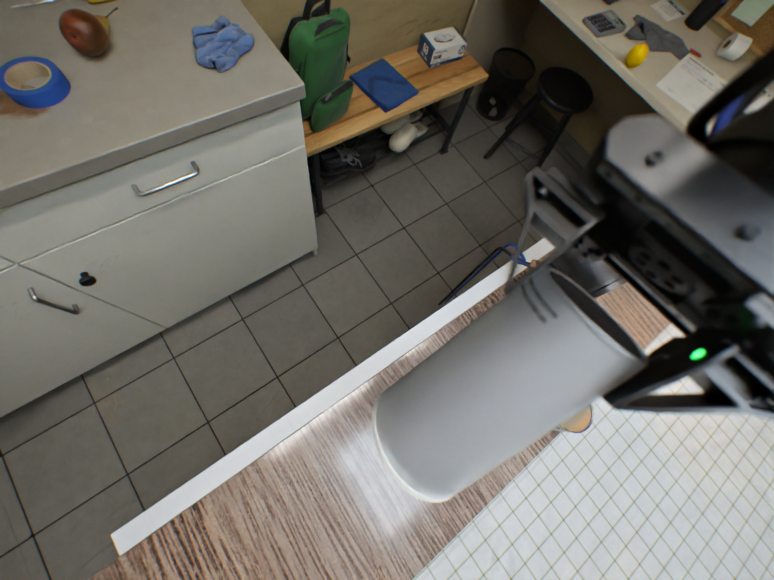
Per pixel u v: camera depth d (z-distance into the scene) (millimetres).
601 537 489
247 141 734
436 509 468
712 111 109
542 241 659
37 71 573
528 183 153
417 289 1544
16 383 956
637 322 626
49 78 554
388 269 1555
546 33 1725
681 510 520
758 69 90
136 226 745
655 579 481
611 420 552
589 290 440
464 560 452
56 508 1079
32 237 621
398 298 1515
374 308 1480
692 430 569
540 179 152
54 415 1162
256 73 662
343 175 1515
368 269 1539
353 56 1327
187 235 870
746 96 146
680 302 151
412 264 1584
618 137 114
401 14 1299
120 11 661
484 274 1628
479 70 1451
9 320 751
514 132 1992
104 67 610
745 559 510
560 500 497
